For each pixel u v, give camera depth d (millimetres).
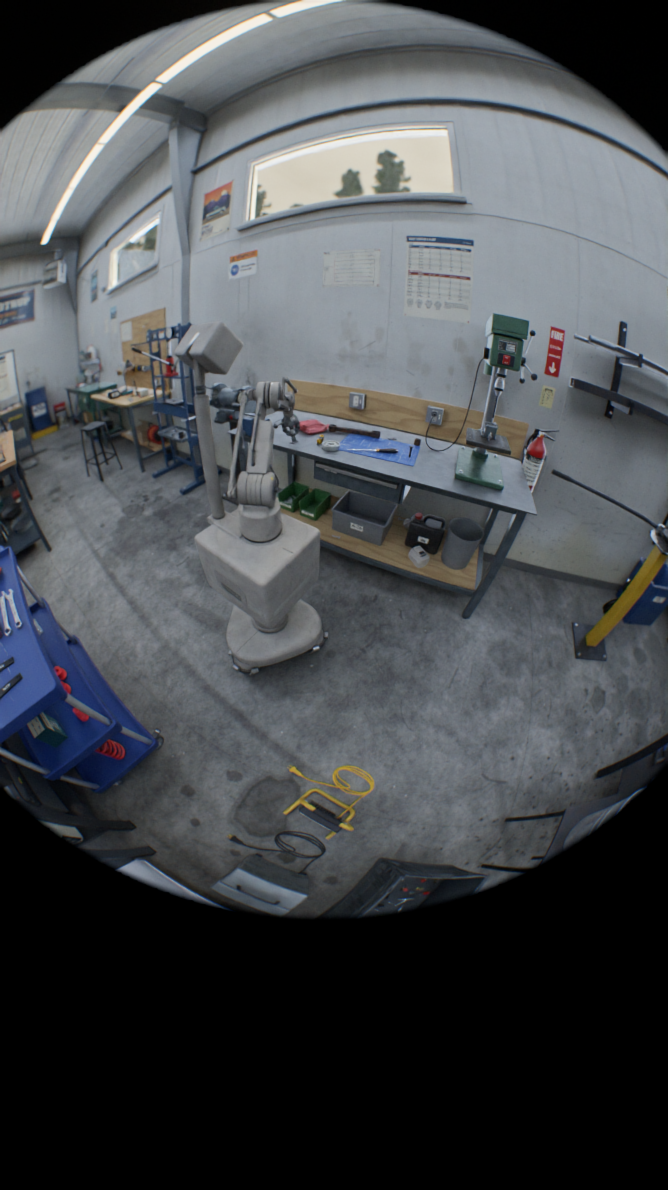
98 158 1284
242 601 909
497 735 721
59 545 1691
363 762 727
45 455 3254
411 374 1729
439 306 1468
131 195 2256
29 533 1493
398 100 752
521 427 1470
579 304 1004
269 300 2006
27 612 445
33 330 3524
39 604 730
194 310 2426
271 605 846
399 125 926
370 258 1533
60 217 2222
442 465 1412
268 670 1179
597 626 993
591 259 824
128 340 3229
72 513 2113
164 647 1192
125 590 1491
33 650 362
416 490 2016
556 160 564
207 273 2182
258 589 798
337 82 783
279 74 771
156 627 1300
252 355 2286
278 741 821
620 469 1156
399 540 1876
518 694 902
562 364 1208
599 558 1376
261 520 900
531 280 1115
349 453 1506
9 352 2300
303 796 549
